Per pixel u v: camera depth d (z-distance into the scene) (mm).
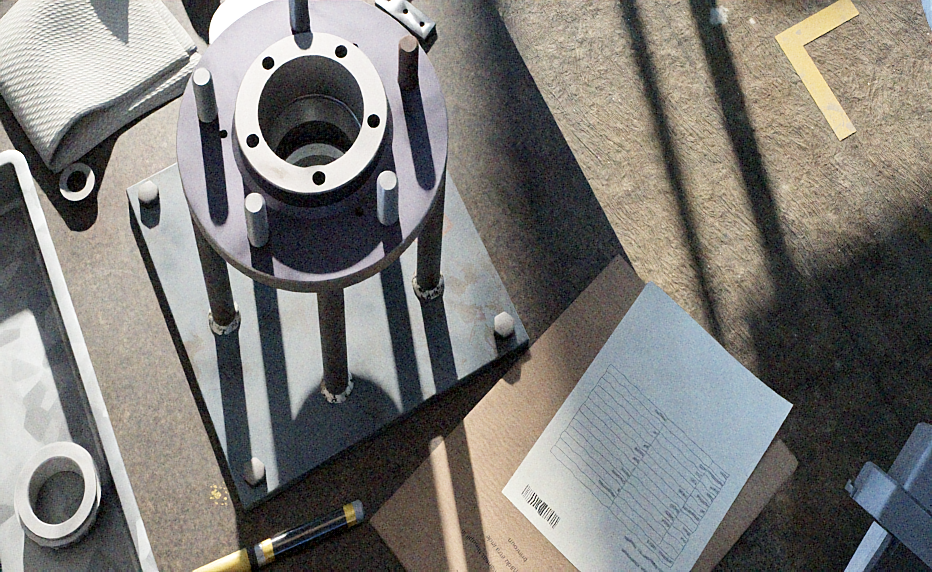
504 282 953
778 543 877
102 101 1000
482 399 913
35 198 933
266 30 853
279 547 863
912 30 2165
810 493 1857
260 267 786
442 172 811
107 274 957
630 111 2105
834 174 2059
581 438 901
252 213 765
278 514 886
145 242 956
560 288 951
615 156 2073
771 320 1961
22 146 1000
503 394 914
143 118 1009
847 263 1998
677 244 2012
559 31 2166
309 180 788
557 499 885
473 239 955
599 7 2185
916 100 2112
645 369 921
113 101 1004
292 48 825
